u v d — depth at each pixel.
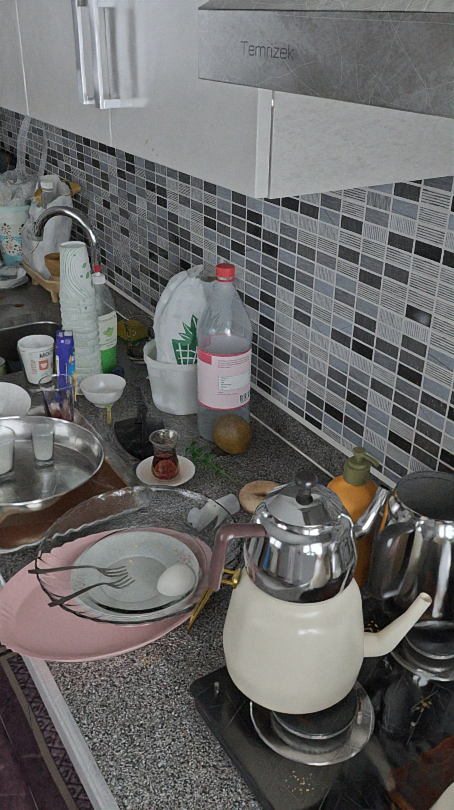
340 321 1.277
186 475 1.352
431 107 0.399
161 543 1.131
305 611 0.778
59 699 0.924
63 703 0.919
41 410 1.567
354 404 1.300
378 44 0.420
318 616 0.780
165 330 1.478
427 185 1.036
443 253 1.041
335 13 0.443
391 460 1.250
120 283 2.090
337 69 0.453
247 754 0.816
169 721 0.899
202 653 0.995
